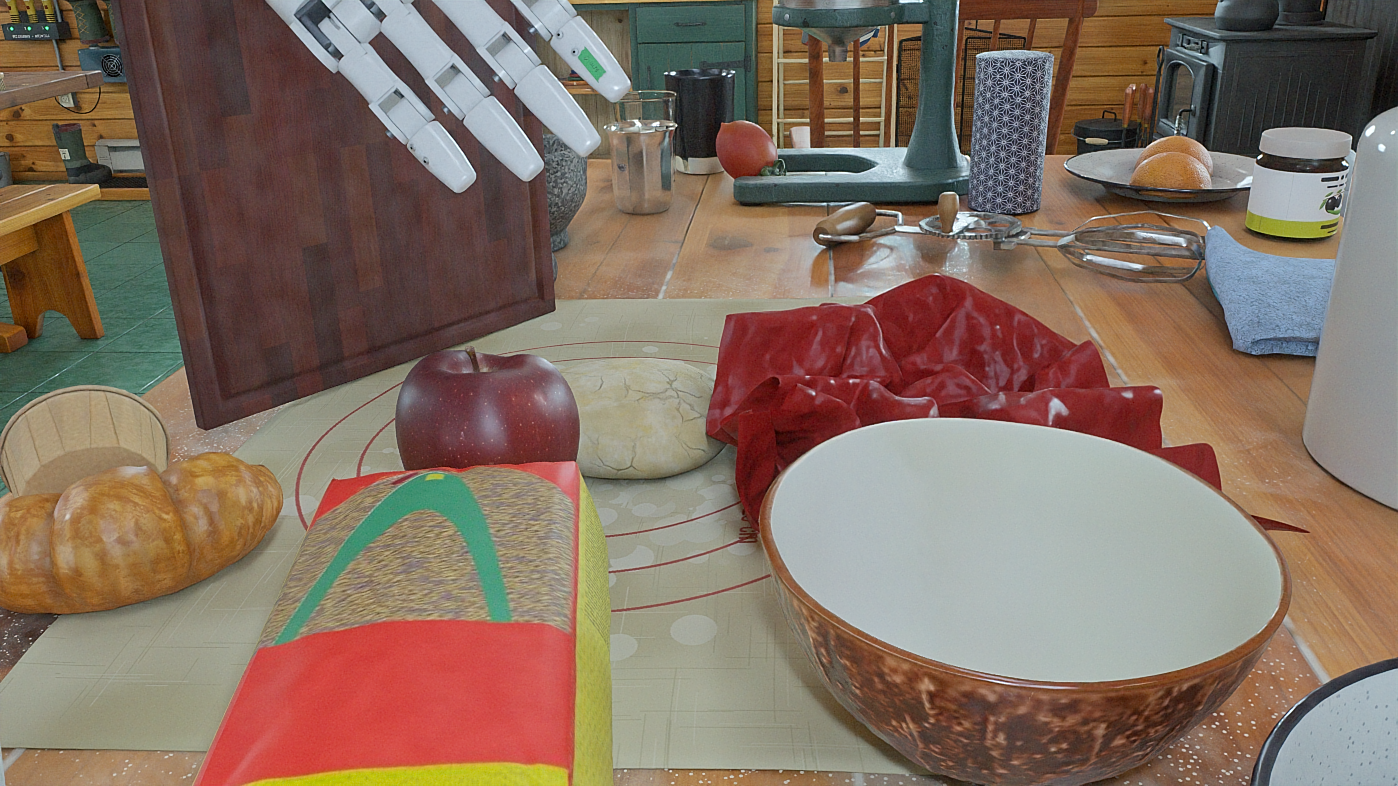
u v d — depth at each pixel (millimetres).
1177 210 1040
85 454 492
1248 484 550
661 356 729
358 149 663
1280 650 427
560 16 385
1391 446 516
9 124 5779
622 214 1085
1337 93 3917
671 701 408
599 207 1114
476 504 401
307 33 388
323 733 292
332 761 283
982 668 401
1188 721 300
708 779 373
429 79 387
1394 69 4202
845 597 396
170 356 3383
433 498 404
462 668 316
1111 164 1168
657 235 1010
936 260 914
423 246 715
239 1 590
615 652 436
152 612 471
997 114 1010
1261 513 524
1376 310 513
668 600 469
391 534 383
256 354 640
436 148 386
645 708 405
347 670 315
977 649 405
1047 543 413
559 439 477
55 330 3635
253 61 602
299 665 320
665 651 436
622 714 402
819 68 2141
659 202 1077
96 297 3954
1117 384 668
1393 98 4192
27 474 487
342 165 657
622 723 398
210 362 619
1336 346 546
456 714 298
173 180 582
